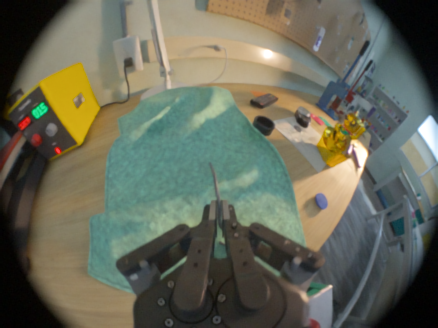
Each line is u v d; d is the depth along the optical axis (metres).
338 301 0.422
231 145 0.243
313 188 0.212
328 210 0.185
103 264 0.087
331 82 0.438
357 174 0.269
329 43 0.357
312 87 0.722
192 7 0.185
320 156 0.277
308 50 0.408
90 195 0.142
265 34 0.331
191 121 0.220
